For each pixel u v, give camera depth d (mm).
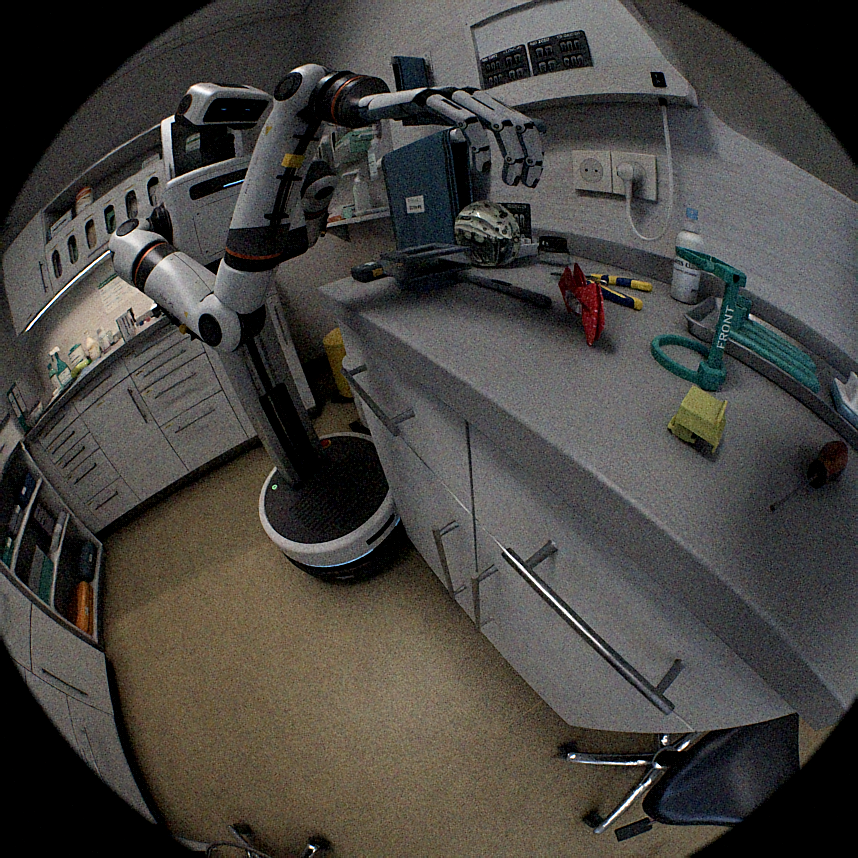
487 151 152
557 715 600
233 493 1364
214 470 1505
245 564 1062
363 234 1305
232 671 708
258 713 603
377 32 396
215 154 320
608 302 318
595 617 236
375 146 756
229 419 1396
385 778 479
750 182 172
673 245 355
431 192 633
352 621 898
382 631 870
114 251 243
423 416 383
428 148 545
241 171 358
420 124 575
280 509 950
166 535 1159
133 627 730
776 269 215
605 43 140
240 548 1121
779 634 57
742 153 150
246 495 1350
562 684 403
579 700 369
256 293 314
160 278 288
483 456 294
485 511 349
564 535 232
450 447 353
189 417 1245
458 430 316
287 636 844
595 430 167
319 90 138
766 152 112
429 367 254
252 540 1153
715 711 110
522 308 309
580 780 407
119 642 638
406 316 319
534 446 181
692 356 221
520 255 505
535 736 561
